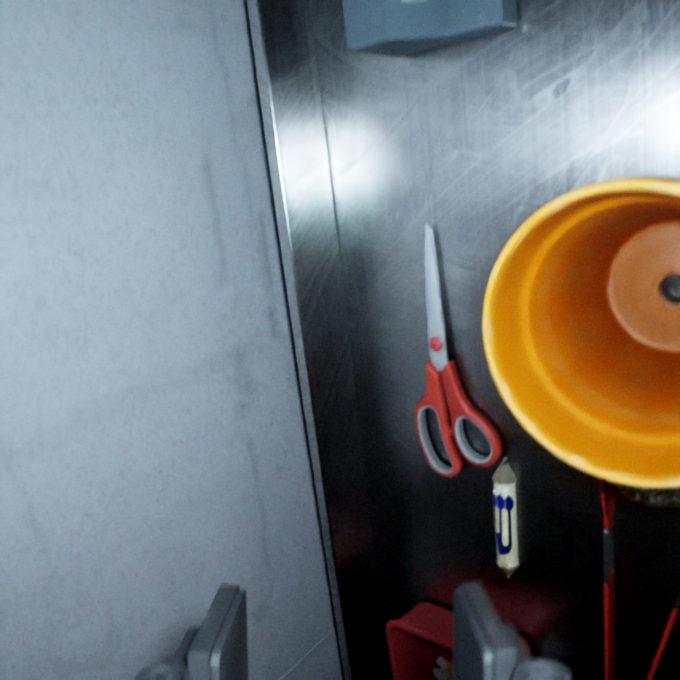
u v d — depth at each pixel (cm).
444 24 36.1
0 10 35.5
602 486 38.1
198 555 52.2
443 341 45.8
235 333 53.5
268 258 55.8
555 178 37.4
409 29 35.7
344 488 54.5
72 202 40.7
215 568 53.8
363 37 36.6
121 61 42.4
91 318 42.6
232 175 51.6
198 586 52.4
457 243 43.5
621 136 34.1
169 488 49.2
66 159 40.0
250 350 55.1
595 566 43.4
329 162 49.1
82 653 43.8
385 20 35.2
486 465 46.1
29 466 39.8
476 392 46.1
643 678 43.2
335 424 52.6
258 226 54.5
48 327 40.2
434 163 42.8
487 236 41.7
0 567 38.6
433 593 55.7
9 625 39.2
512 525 46.6
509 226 40.4
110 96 42.1
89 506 43.6
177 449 49.5
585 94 34.7
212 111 49.3
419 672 57.7
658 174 33.4
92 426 43.3
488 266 42.4
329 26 45.2
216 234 50.8
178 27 45.8
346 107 46.4
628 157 34.2
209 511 52.8
